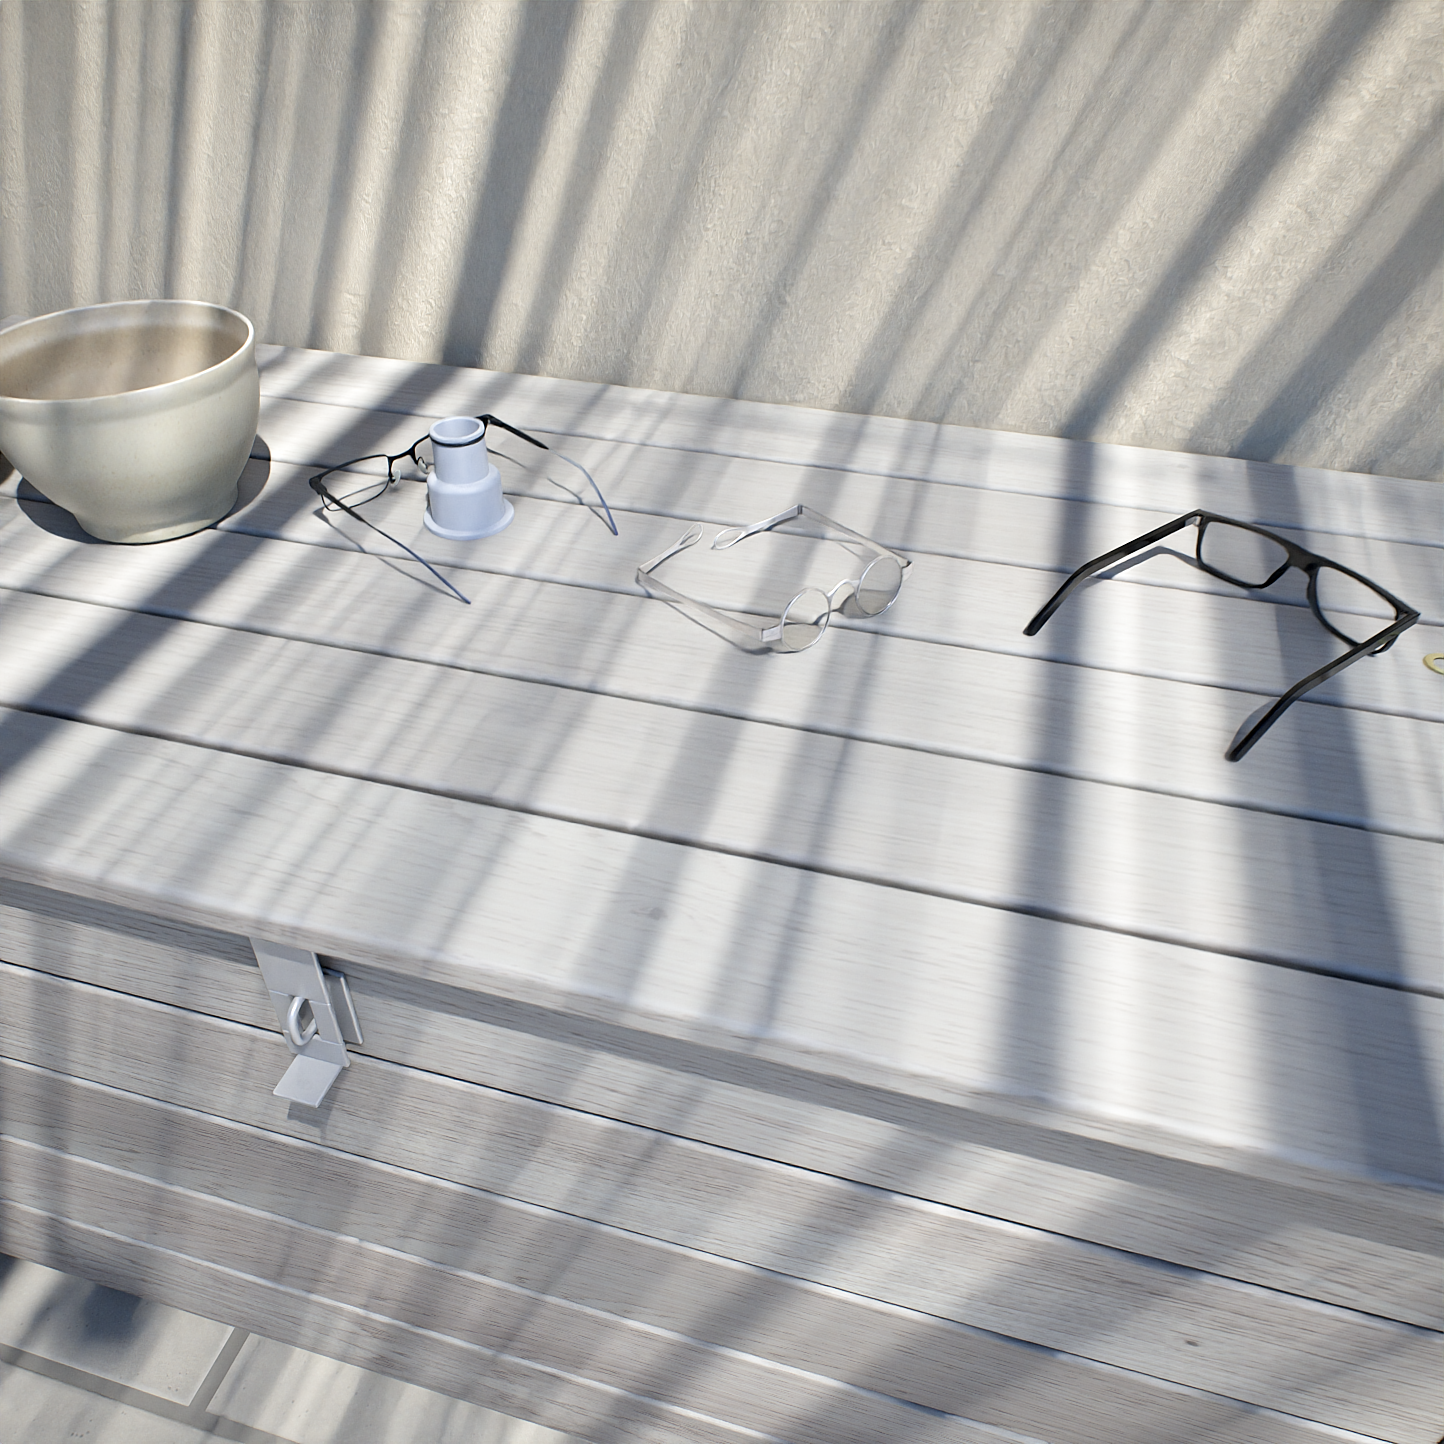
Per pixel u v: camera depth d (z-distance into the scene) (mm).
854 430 863
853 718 602
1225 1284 506
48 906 586
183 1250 810
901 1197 536
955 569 713
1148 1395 576
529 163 875
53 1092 715
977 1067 440
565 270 917
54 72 936
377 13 841
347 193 929
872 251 845
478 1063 563
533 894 508
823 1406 681
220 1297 844
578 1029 524
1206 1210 478
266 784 562
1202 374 833
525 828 539
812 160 820
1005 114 771
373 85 873
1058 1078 436
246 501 779
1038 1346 582
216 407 690
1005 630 663
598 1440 808
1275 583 701
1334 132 728
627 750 582
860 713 605
